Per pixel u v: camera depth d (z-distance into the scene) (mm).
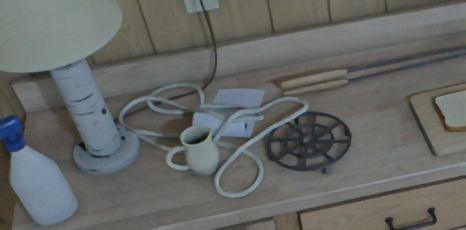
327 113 1585
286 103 1614
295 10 1632
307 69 1693
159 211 1413
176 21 1579
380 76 1664
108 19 1262
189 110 1572
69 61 1222
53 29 1189
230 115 1518
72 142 1557
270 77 1678
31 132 1585
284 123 1542
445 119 1510
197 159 1425
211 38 1631
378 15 1686
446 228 1622
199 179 1467
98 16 1241
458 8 1713
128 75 1623
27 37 1181
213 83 1672
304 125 1531
